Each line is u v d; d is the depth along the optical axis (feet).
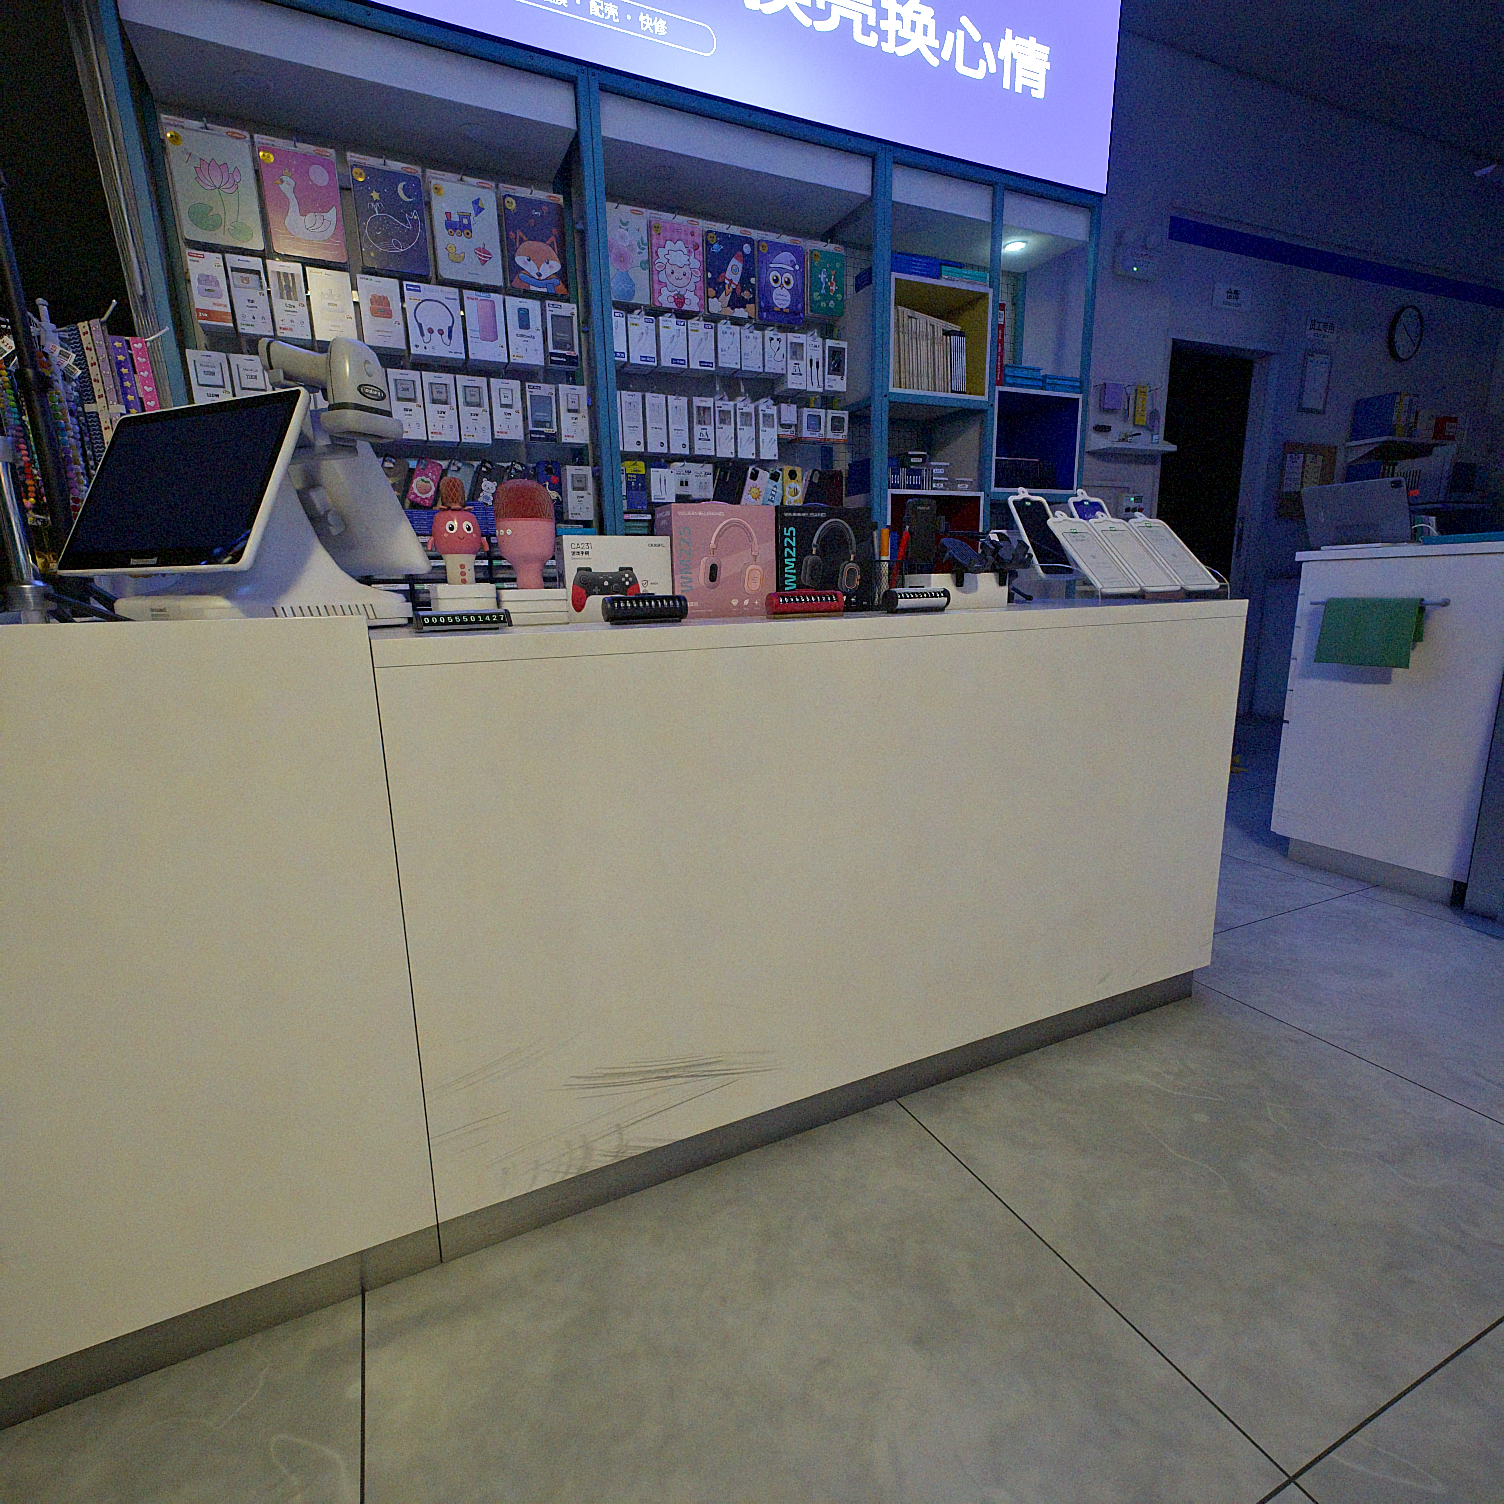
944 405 10.000
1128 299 12.857
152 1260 2.869
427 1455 2.680
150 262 6.522
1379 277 15.374
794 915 3.808
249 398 3.139
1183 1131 4.115
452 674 2.949
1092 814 4.585
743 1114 3.884
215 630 2.613
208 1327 3.054
